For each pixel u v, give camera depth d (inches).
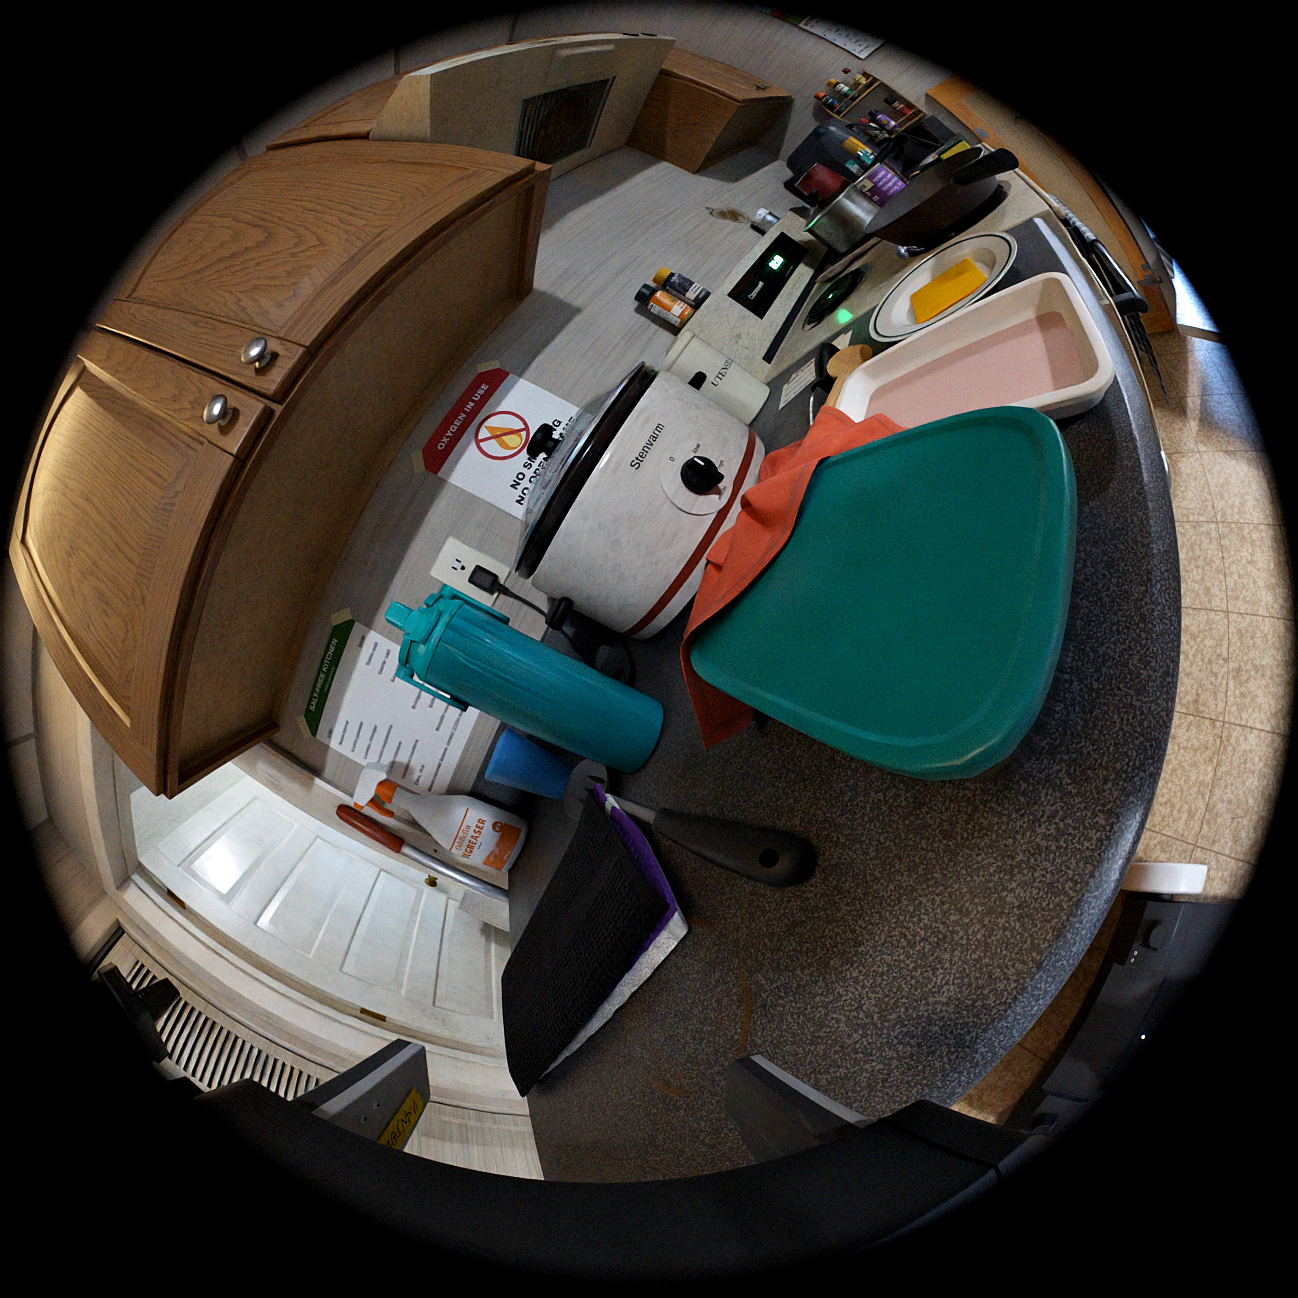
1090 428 3.14
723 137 18.49
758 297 22.90
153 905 12.89
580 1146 4.22
